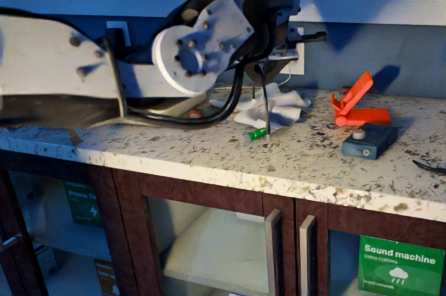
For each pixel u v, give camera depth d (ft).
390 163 2.506
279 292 2.785
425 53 3.438
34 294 3.793
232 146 2.776
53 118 1.108
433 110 3.279
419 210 2.167
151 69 1.204
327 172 2.426
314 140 2.829
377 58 3.580
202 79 1.292
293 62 3.724
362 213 2.344
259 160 2.584
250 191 2.542
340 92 3.474
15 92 0.957
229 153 2.682
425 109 3.303
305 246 2.395
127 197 2.913
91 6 4.229
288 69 3.793
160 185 2.767
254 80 2.318
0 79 0.941
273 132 2.968
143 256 3.098
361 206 2.271
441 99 3.503
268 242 2.474
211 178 2.538
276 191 2.417
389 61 3.557
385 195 2.200
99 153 2.768
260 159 2.596
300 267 2.643
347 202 2.290
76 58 1.063
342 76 3.741
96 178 2.942
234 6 1.431
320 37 2.163
